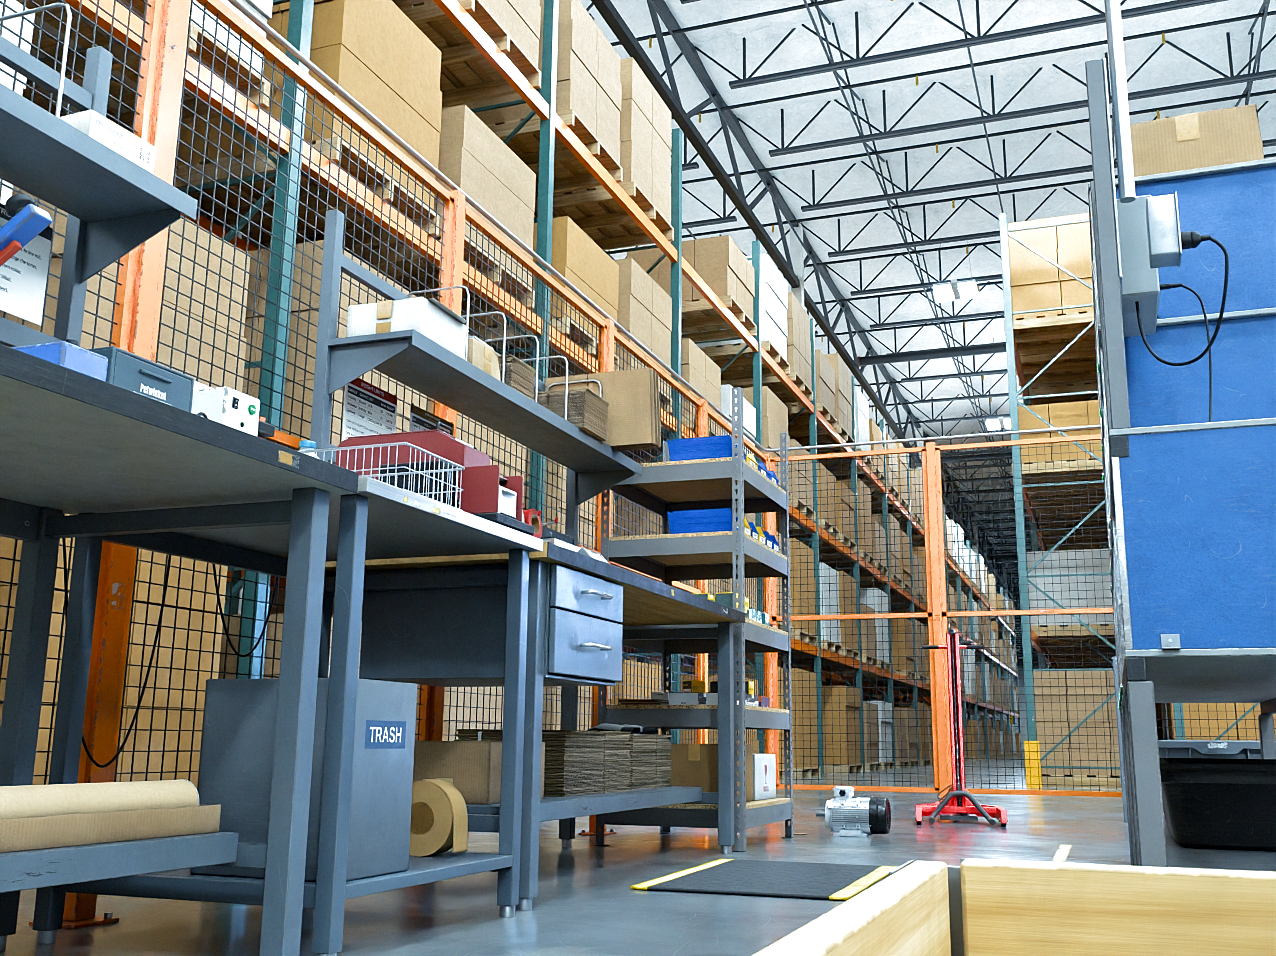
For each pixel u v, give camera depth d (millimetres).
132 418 1802
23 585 2479
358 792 2380
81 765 2745
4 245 1914
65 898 2702
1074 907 701
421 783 2881
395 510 2562
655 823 4804
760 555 5180
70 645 2565
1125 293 2333
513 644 3014
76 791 1921
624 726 4409
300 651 2216
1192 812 2558
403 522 2703
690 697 4917
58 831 1850
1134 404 2625
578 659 3298
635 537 5080
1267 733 3880
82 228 2678
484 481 2927
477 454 3025
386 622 3346
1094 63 2224
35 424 1843
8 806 1789
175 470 2152
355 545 2372
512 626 3025
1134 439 2066
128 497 2400
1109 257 2144
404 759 2542
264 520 2312
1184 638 1977
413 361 3652
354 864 2352
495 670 3202
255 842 2382
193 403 2600
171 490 2327
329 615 3396
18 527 2450
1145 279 2325
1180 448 2037
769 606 8468
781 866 4035
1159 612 1998
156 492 2348
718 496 5734
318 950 2221
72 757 2527
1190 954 676
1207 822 2547
